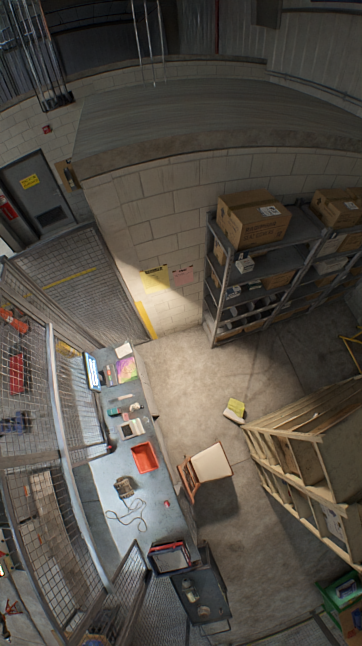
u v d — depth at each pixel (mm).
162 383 3213
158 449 1994
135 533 1607
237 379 3178
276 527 2190
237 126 1049
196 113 1217
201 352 3387
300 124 1149
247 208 1323
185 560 1327
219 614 1221
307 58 1715
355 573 1447
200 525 2302
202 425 2926
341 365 3133
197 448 2791
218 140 1071
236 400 3025
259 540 2127
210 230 1739
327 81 1758
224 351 3374
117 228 1470
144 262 1896
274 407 2961
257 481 2528
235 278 1874
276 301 2662
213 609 1266
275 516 2269
